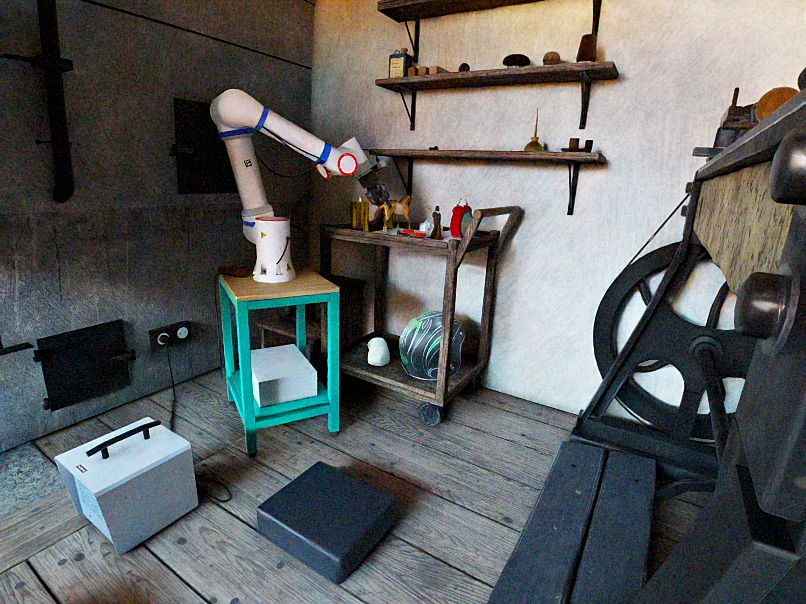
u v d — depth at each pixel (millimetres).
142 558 1043
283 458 1461
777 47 1231
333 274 2323
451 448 1562
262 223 1429
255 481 1342
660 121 1440
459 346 1742
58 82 1236
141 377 1775
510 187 1767
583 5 1481
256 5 1809
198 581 995
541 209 1720
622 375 1527
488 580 1038
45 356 1437
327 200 2299
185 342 1919
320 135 2230
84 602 918
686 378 1418
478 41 1703
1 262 1280
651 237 1437
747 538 188
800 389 166
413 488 1349
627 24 1425
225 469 1388
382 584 1016
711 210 833
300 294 1383
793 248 210
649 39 1402
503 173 1770
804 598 179
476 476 1416
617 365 1485
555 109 1610
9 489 1229
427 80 1684
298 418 1504
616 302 1542
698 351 1338
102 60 1380
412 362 1728
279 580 1013
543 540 1073
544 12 1553
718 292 1393
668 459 1455
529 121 1670
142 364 1766
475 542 1151
